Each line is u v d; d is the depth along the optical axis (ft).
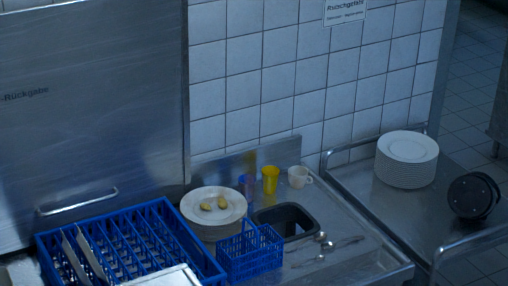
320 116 10.893
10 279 8.768
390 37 10.834
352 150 11.520
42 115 8.650
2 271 8.923
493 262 13.960
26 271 9.134
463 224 10.188
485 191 9.472
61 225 9.457
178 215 9.550
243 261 9.355
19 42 8.132
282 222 11.519
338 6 10.130
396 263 9.418
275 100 10.373
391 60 11.053
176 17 8.889
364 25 10.504
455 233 10.027
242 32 9.607
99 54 8.639
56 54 8.393
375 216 10.290
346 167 11.236
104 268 8.967
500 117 16.196
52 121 8.744
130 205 9.821
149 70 9.042
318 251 9.562
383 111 11.455
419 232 10.027
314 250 9.576
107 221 9.764
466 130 17.766
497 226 9.689
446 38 11.344
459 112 18.448
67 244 8.368
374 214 10.301
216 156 10.304
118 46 8.706
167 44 8.997
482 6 23.962
